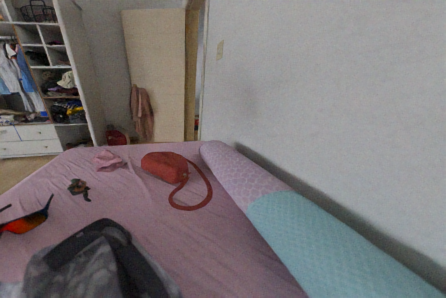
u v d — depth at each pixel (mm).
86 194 464
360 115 286
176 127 2082
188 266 297
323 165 357
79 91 1493
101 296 226
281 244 272
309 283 224
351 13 288
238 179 427
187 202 464
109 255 288
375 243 278
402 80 235
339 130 320
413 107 226
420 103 220
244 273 282
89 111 1620
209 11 954
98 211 436
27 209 446
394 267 203
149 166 594
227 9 736
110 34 1724
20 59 1338
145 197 490
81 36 1564
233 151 577
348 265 209
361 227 296
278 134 483
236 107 721
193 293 258
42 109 1637
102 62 1833
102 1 1594
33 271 271
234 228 376
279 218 297
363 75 278
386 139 255
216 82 928
